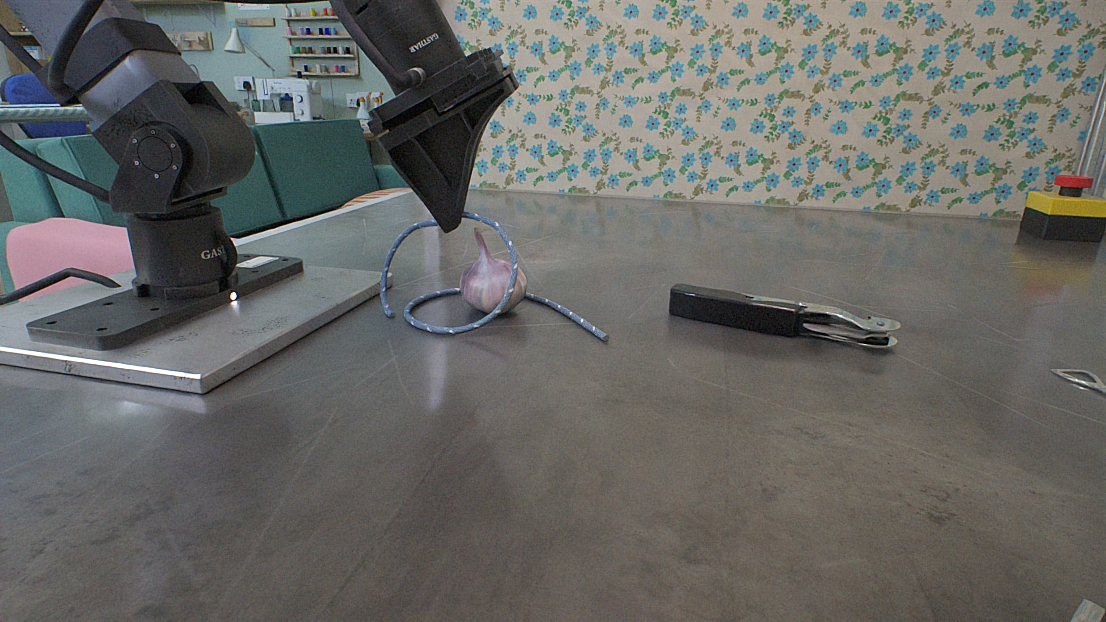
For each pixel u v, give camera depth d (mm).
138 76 399
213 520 255
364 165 3041
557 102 1050
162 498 268
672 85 999
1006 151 917
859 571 235
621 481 286
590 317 496
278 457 299
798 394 374
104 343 383
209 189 445
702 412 350
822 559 241
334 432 322
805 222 893
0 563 230
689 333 467
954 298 563
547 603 217
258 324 432
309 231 773
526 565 234
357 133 3021
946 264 679
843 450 316
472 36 1050
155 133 402
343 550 240
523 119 1073
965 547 249
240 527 251
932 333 477
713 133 1006
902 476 295
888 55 915
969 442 325
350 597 218
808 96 957
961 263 685
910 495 281
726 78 977
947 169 943
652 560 238
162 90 402
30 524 251
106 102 404
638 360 417
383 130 409
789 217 928
